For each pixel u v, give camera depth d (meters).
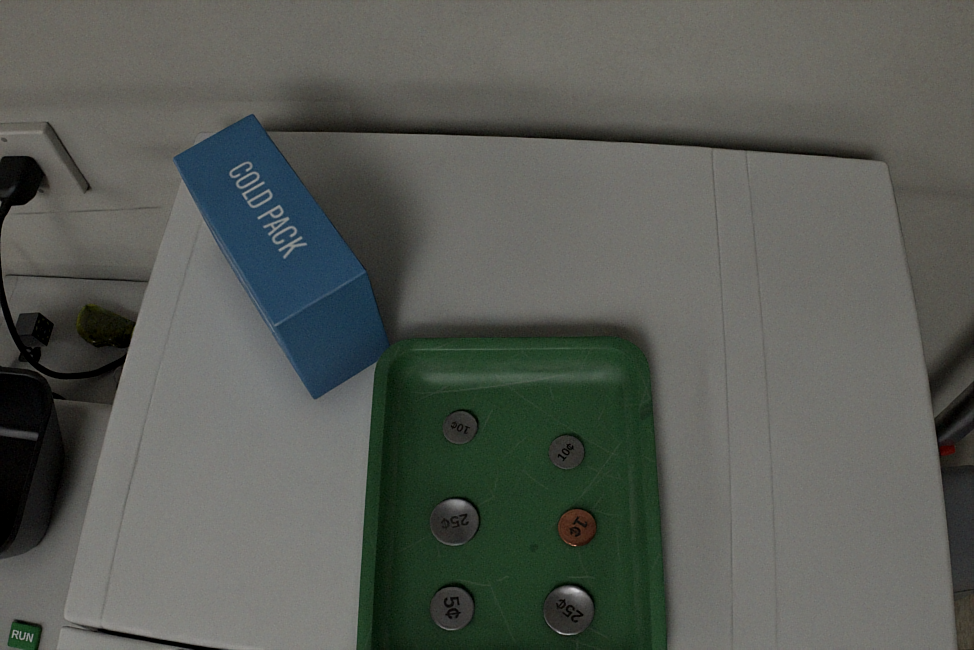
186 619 0.399
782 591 0.396
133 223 0.730
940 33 0.468
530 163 0.529
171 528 0.423
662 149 0.531
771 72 0.517
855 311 0.470
